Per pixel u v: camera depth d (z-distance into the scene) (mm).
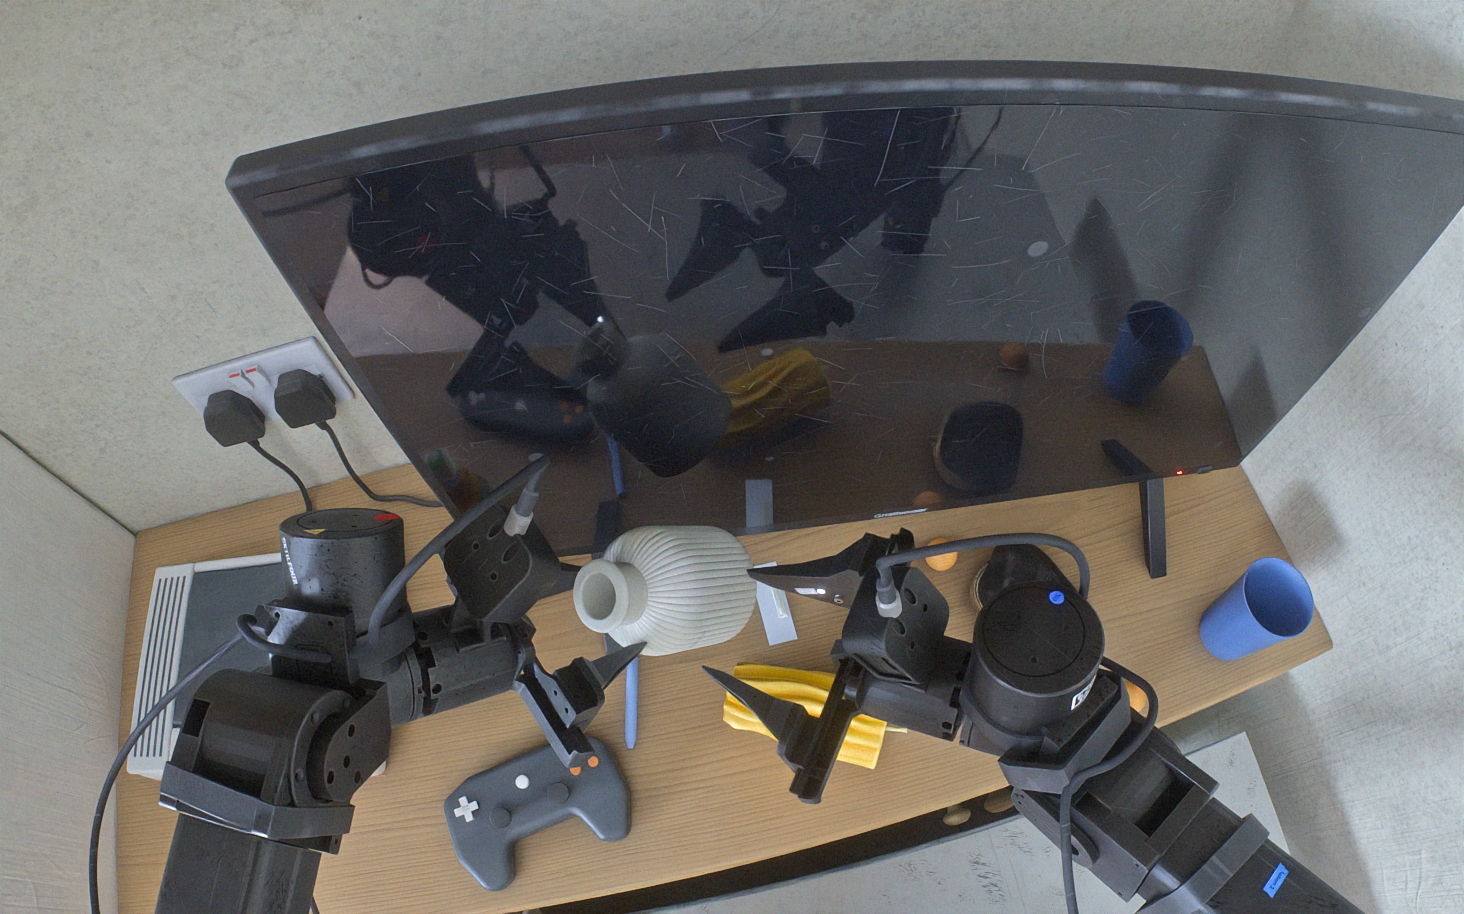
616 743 630
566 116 297
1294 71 537
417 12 398
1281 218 383
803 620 682
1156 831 311
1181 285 432
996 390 513
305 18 377
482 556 369
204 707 284
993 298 428
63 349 511
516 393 453
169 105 389
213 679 288
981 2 479
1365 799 604
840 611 685
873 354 463
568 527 611
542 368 436
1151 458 637
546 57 449
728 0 445
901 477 606
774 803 602
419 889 566
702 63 482
